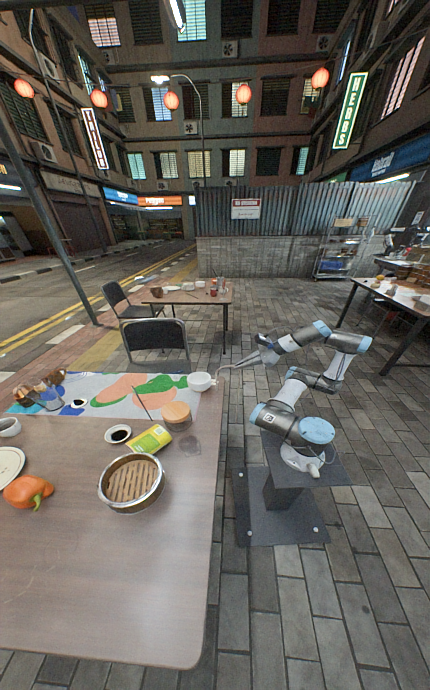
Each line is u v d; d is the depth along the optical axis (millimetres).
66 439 695
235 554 940
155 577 422
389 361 1889
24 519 508
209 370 2107
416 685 670
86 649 351
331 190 4310
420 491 1146
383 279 2384
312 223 4697
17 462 616
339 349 697
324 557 927
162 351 2377
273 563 914
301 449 632
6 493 503
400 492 1143
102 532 484
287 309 3530
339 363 713
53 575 426
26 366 2210
